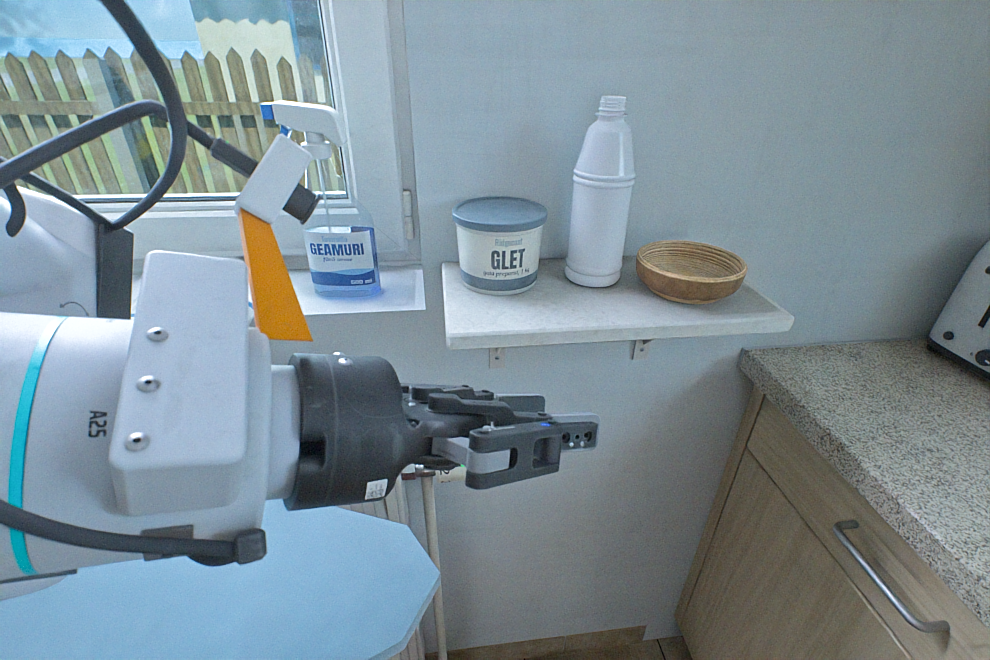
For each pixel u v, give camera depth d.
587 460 0.863
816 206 0.668
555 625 1.127
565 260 0.588
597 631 1.164
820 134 0.618
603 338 0.503
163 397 0.159
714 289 0.513
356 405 0.221
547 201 0.616
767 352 0.764
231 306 0.192
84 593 0.396
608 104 0.491
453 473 0.726
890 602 0.541
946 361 0.751
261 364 0.200
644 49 0.542
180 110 0.178
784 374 0.713
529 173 0.595
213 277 0.197
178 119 0.182
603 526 0.964
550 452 0.250
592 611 1.117
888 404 0.657
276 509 0.471
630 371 0.773
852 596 0.638
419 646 0.938
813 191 0.656
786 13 0.543
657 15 0.527
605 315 0.517
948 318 0.731
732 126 0.598
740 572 0.886
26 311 0.250
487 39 0.518
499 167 0.587
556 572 1.022
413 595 0.400
